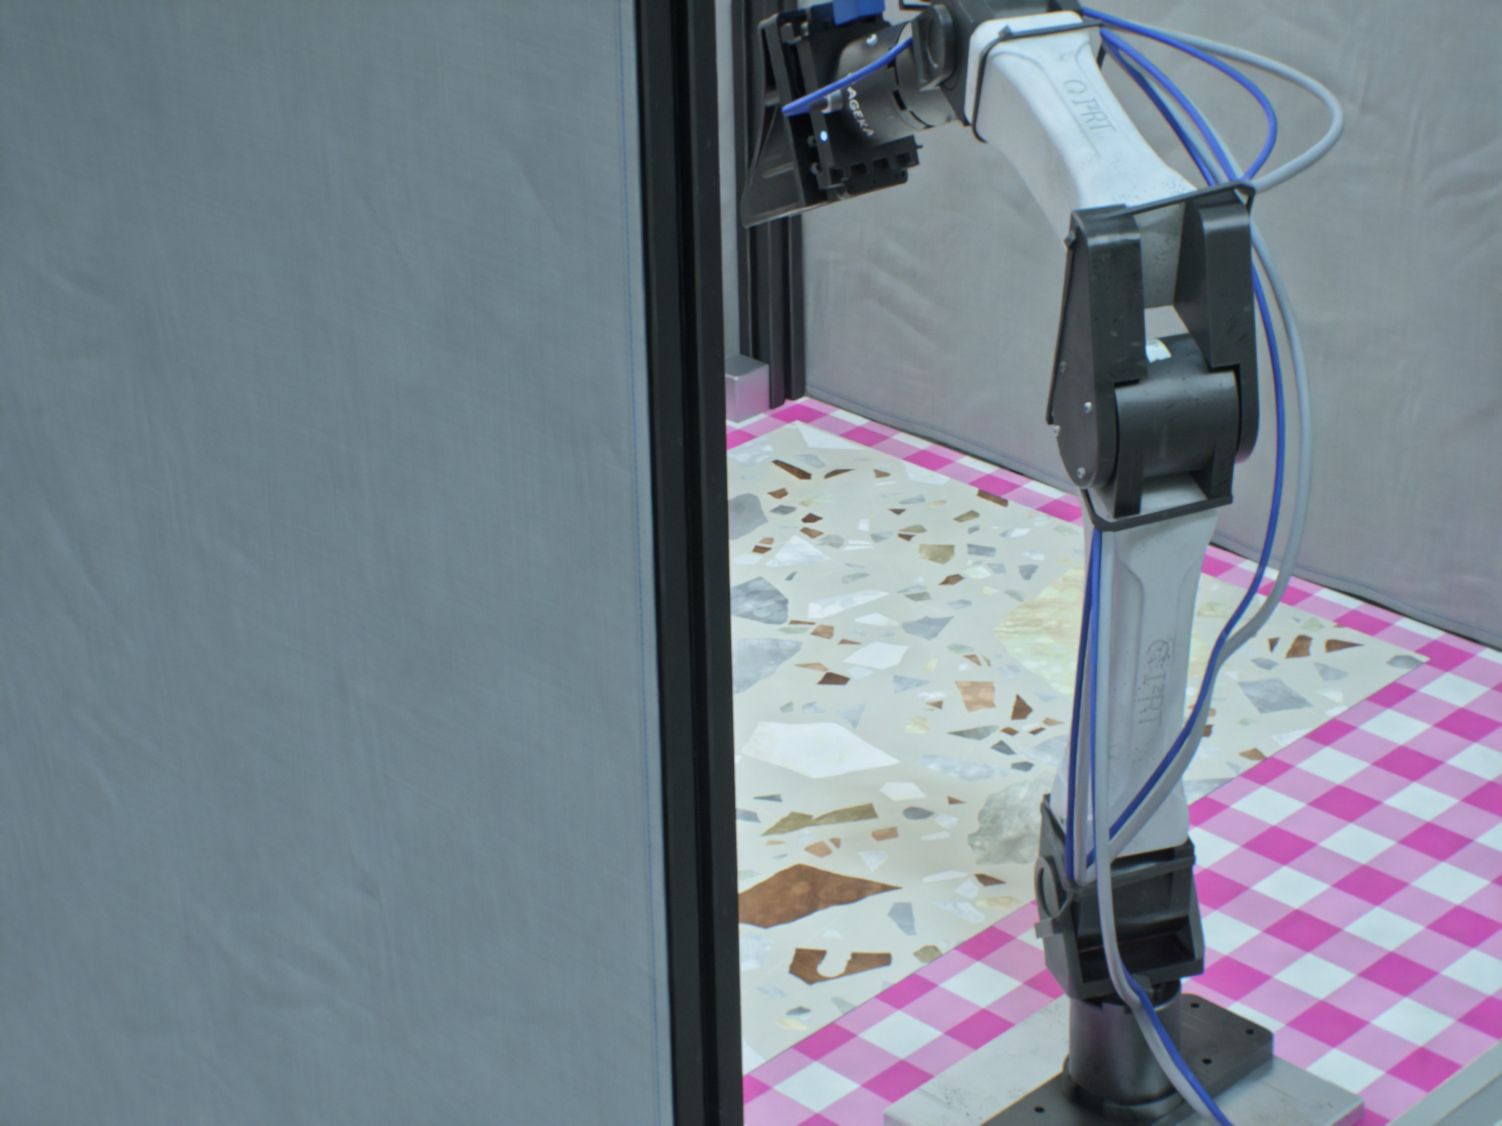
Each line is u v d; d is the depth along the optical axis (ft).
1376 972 6.745
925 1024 6.616
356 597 5.030
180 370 5.197
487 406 4.679
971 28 6.069
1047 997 6.692
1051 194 5.870
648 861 4.684
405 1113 5.301
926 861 7.169
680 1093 4.803
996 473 8.969
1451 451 7.944
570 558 4.641
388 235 4.734
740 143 9.202
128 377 5.328
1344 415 8.146
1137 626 5.829
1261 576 5.777
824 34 6.599
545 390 4.586
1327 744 7.593
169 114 5.040
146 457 5.350
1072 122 5.838
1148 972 6.128
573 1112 4.967
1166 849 6.112
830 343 9.364
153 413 5.299
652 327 4.416
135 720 5.569
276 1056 5.504
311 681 5.171
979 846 7.220
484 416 4.690
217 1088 5.696
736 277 9.373
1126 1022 6.108
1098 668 5.614
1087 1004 6.135
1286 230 8.111
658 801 4.633
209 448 5.190
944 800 7.401
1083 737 5.826
